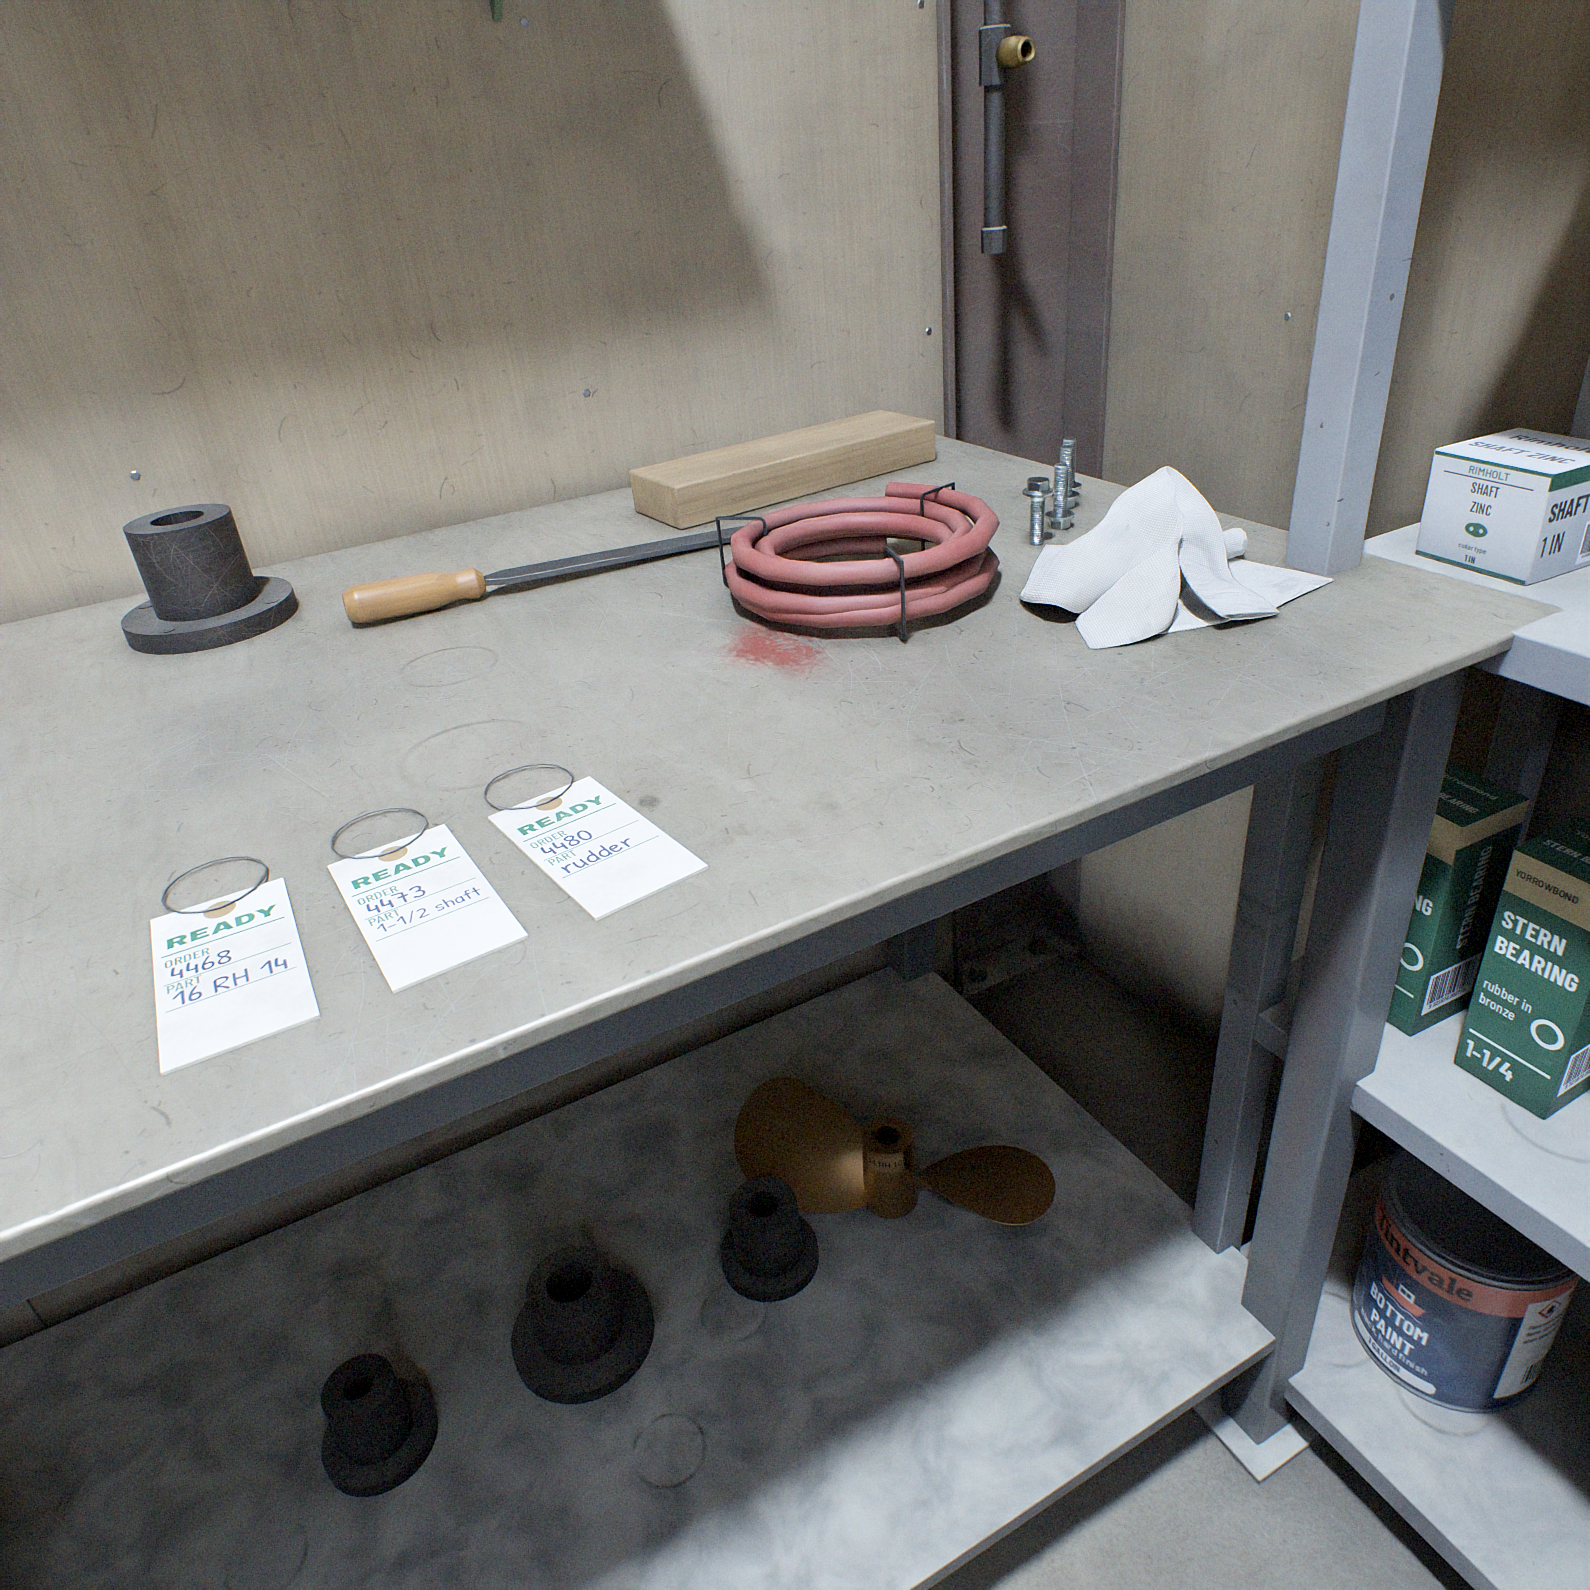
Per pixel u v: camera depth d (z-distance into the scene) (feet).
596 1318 3.478
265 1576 3.120
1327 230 3.558
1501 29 2.957
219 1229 4.238
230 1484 3.353
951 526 2.671
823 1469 3.248
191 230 2.964
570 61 3.227
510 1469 3.323
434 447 3.477
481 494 3.603
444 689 2.431
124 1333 3.833
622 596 2.847
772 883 1.691
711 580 2.895
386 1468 3.303
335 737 2.267
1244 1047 3.305
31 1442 3.518
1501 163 3.057
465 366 3.425
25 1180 1.298
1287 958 3.175
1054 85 4.183
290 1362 3.687
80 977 1.633
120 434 3.072
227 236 3.007
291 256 3.095
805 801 1.892
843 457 3.522
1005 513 3.176
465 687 2.431
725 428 3.911
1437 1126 2.821
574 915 1.663
